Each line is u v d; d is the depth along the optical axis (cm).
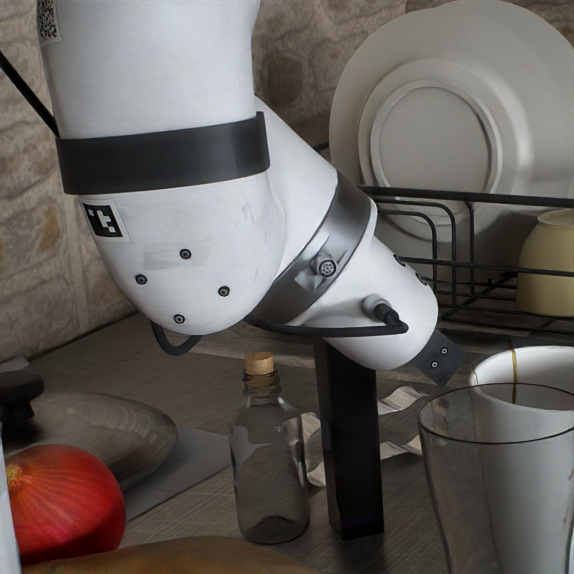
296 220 66.4
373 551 80.7
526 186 114.0
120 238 60.8
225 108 57.7
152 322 67.4
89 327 121.9
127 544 83.4
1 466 42.5
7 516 42.9
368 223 68.6
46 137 114.3
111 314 124.0
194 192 59.2
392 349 69.7
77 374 111.2
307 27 143.7
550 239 109.5
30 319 114.9
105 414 94.7
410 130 116.5
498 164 113.3
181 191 59.1
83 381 109.7
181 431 98.8
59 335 118.9
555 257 108.9
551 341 104.7
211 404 103.5
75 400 97.0
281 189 65.3
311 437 96.7
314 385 105.8
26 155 112.5
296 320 68.6
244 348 113.3
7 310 112.9
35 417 93.7
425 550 80.4
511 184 113.6
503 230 116.2
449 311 113.8
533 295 110.5
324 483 89.5
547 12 151.7
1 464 42.6
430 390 103.5
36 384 92.6
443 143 115.4
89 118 57.6
